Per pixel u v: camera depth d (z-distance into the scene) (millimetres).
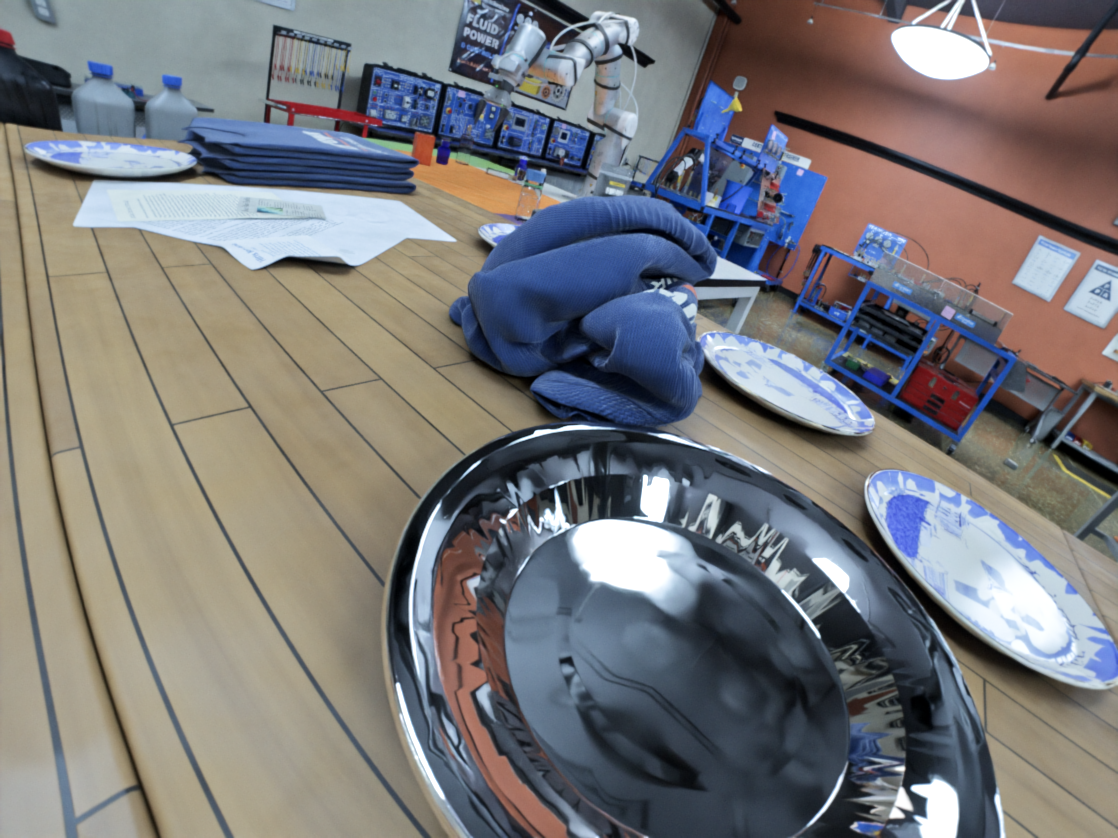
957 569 304
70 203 417
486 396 333
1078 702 232
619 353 302
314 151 686
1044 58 4421
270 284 383
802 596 244
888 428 539
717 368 464
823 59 5914
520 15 4448
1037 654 245
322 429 254
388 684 126
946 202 5483
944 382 3362
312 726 135
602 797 142
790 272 7035
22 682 113
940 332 5918
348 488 225
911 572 269
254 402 255
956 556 318
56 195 425
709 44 6764
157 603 148
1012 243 5107
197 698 129
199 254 395
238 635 151
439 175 1706
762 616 230
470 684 140
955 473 489
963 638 256
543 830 108
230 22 2827
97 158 551
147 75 2655
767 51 6343
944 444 3570
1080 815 172
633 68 6018
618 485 264
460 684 137
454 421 297
